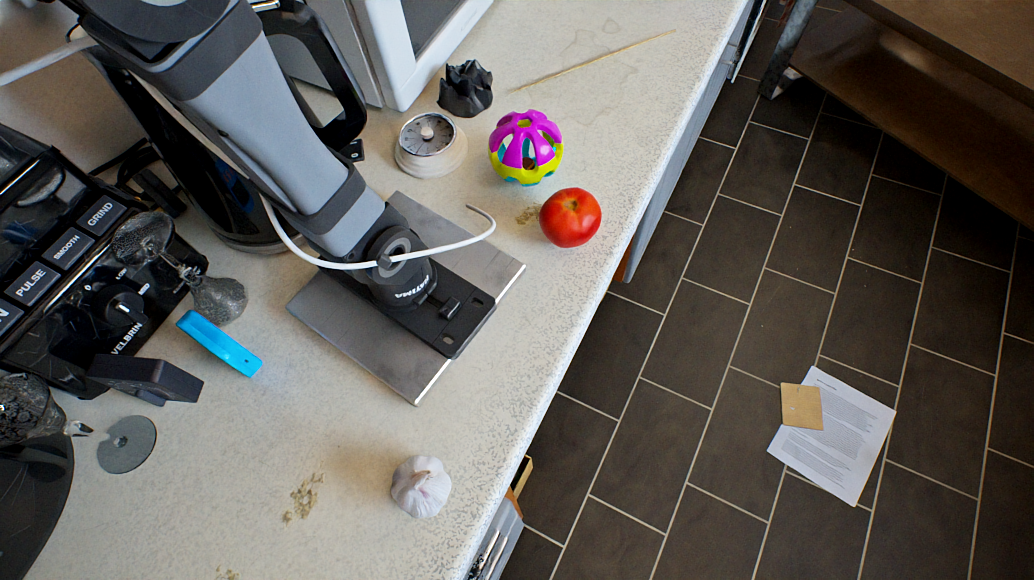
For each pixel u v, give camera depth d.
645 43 0.722
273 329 0.565
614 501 1.308
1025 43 1.296
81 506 0.495
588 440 1.379
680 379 1.434
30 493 0.444
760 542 1.244
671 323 1.508
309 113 0.555
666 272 1.583
